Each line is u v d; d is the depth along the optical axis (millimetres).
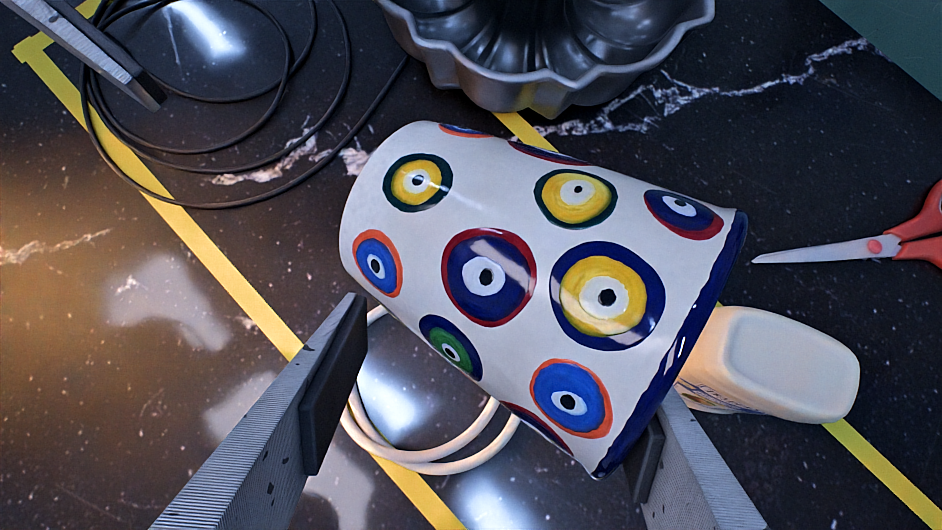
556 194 79
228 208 387
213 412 355
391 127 408
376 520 345
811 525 357
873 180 417
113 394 355
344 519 344
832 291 395
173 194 388
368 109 407
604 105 421
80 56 78
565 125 415
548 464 358
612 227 74
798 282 395
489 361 81
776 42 442
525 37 408
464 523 347
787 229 404
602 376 70
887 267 401
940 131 430
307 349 78
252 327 369
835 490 362
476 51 419
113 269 374
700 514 57
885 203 413
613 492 355
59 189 385
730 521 54
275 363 364
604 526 350
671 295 68
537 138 411
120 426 350
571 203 77
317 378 74
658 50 337
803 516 358
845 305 393
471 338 81
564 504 352
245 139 400
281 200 391
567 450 82
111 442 348
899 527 359
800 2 452
